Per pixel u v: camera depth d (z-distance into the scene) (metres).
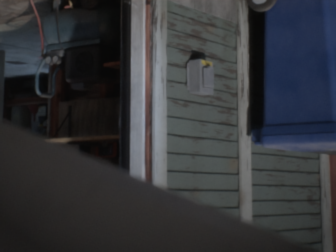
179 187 4.002
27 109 8.579
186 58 4.177
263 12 4.937
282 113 4.380
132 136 3.887
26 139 0.065
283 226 4.848
